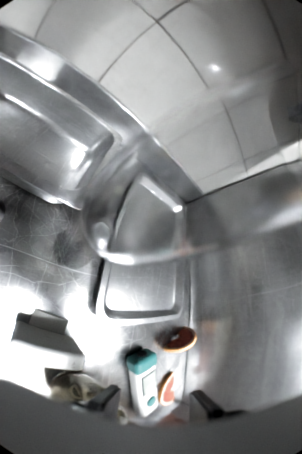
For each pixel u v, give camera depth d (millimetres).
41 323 87
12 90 70
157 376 164
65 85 143
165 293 258
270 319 180
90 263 163
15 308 75
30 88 82
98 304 135
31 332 66
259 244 271
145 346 178
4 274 77
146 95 198
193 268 379
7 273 80
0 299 66
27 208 113
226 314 255
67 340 91
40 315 90
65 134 165
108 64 133
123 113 220
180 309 258
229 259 315
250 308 224
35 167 124
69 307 121
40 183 84
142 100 209
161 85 177
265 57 74
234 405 105
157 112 233
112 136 178
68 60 103
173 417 731
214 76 144
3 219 88
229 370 172
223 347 215
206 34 72
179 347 199
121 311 168
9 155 94
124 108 210
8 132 89
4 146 87
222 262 325
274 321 172
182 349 192
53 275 120
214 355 216
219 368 189
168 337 226
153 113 236
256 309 213
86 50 97
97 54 110
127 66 141
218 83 155
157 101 210
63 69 112
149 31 78
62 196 99
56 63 96
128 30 74
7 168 61
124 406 93
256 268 255
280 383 84
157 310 224
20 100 90
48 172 139
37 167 127
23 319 76
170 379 173
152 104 217
